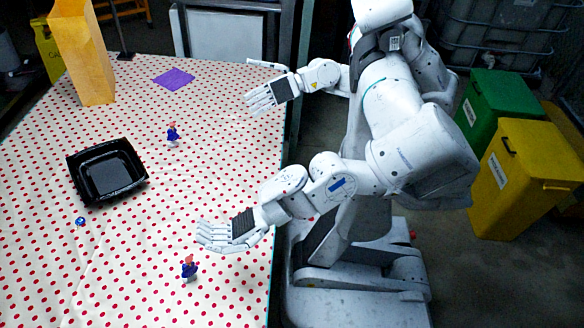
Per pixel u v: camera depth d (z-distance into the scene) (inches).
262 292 32.46
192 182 40.76
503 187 67.39
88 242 34.51
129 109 48.82
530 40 108.93
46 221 35.73
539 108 72.52
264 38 83.12
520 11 101.12
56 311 29.83
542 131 66.82
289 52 73.66
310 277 48.82
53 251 33.56
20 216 35.87
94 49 43.55
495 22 103.79
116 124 46.52
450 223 78.94
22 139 43.33
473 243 75.70
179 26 74.77
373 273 57.30
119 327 29.38
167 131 42.72
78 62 44.15
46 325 28.99
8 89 83.08
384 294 50.81
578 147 96.08
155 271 33.03
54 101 48.78
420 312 49.37
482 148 81.46
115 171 40.83
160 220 36.91
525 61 114.16
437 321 63.48
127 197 38.59
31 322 29.05
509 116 73.14
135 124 46.80
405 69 25.47
